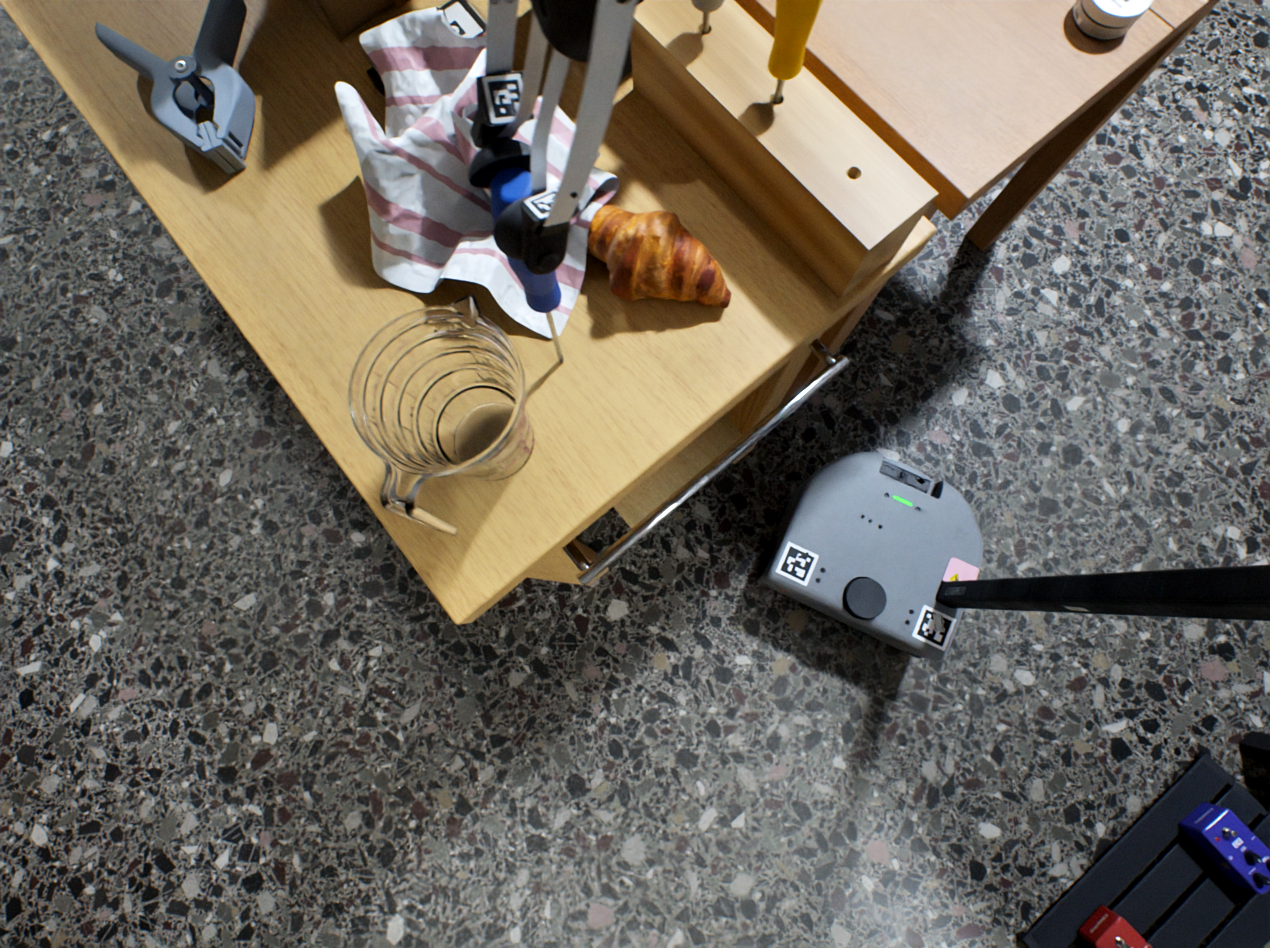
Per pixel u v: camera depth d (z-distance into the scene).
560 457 0.460
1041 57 0.493
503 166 0.312
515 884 1.093
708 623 1.172
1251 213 1.306
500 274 0.448
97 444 1.279
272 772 1.142
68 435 1.285
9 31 1.495
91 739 1.163
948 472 1.216
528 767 1.131
